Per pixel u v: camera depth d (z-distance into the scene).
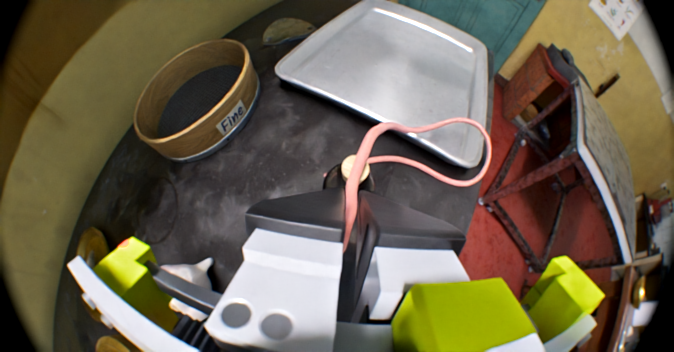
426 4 1.250
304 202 0.064
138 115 0.189
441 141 0.236
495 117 1.352
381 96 0.261
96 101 0.162
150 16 0.176
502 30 1.019
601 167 0.307
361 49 0.303
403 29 0.342
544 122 1.333
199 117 0.242
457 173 0.220
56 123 0.100
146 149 0.226
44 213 0.093
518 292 0.817
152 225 0.184
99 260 0.150
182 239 0.181
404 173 0.219
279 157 0.223
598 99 0.718
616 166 0.301
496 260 0.919
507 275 0.873
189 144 0.189
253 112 0.247
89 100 0.148
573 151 0.414
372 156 0.225
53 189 0.113
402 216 0.060
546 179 1.137
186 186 0.206
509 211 1.040
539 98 1.274
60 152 0.119
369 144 0.102
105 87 0.168
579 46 0.623
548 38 0.821
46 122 0.081
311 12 0.364
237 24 0.348
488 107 0.268
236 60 0.271
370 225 0.056
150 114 0.220
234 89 0.194
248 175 0.214
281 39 0.306
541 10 0.701
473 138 0.220
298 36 0.311
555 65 0.749
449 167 0.223
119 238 0.170
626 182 0.285
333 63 0.286
